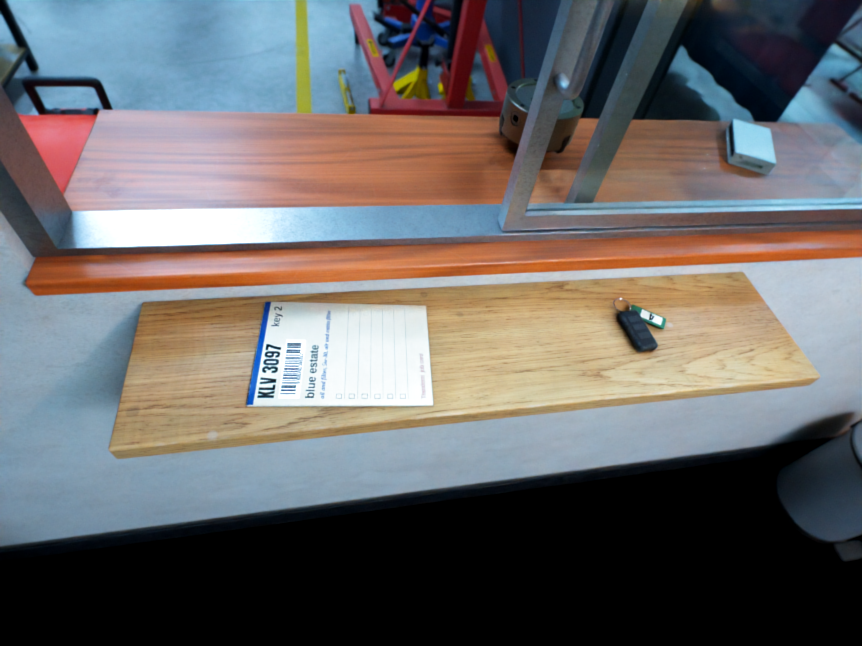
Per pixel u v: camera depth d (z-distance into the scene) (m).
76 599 1.220
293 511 1.331
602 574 1.399
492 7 3.279
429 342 0.648
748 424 1.430
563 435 1.252
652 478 1.597
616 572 1.407
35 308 0.614
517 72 2.934
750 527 1.535
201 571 1.288
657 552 1.455
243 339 0.617
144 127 0.755
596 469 1.505
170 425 0.538
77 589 1.233
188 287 0.602
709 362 0.682
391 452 1.152
